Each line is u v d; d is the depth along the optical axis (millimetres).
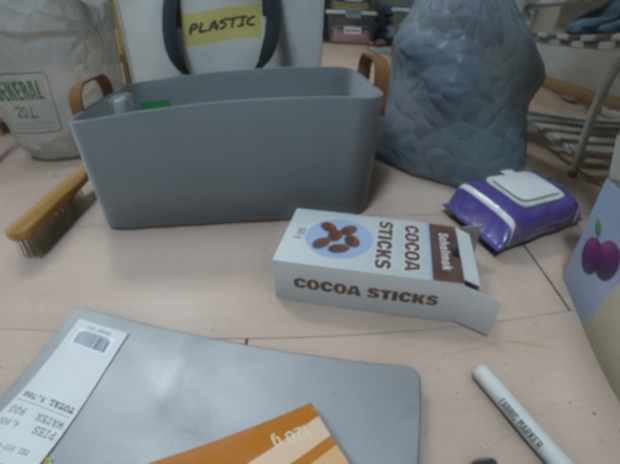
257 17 542
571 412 217
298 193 409
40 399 211
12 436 189
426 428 222
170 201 401
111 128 336
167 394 227
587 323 277
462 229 346
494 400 228
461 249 311
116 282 344
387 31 2283
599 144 600
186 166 375
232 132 356
